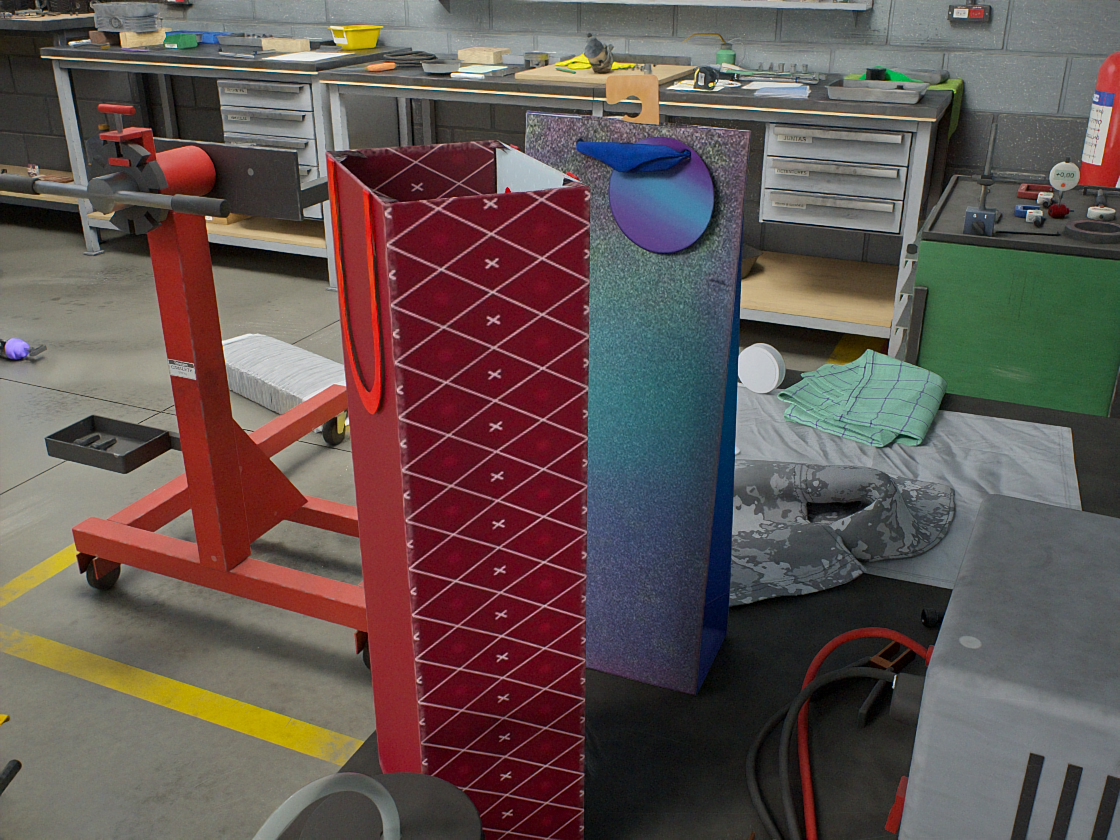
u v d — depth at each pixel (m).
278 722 2.026
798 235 4.276
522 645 0.503
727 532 0.712
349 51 4.465
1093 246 2.258
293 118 4.198
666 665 0.696
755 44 4.072
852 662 0.730
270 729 2.008
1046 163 3.824
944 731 0.507
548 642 0.507
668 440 0.637
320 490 2.869
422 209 0.404
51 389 3.497
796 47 4.014
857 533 0.835
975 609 0.541
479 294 0.427
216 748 1.961
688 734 0.664
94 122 5.516
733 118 3.490
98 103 5.458
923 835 0.534
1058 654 0.508
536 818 0.547
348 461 3.026
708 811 0.606
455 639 0.486
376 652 0.585
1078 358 2.289
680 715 0.680
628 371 0.632
